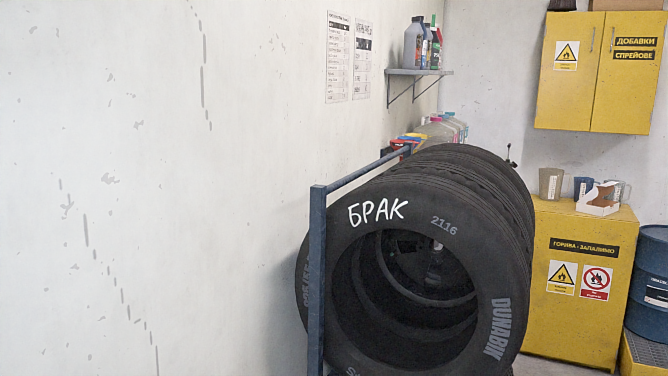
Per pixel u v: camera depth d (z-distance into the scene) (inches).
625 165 122.95
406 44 87.18
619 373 117.81
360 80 77.86
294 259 62.90
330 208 54.94
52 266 30.66
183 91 40.11
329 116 68.26
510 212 58.55
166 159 39.14
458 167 62.83
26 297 29.25
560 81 113.88
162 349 41.16
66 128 30.53
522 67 127.31
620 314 113.33
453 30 131.81
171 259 40.99
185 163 41.32
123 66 34.12
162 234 39.65
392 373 55.95
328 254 55.59
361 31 75.91
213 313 47.50
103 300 34.74
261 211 53.87
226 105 45.78
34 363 30.21
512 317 49.16
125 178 35.41
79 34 30.64
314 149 64.87
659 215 122.31
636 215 124.23
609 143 123.31
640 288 114.81
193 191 42.69
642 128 109.60
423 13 111.15
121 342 36.77
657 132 118.97
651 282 112.15
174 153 39.93
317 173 66.61
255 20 48.68
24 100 27.83
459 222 49.24
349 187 78.78
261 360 57.61
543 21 123.40
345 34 70.15
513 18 125.81
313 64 61.82
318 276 54.71
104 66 32.65
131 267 36.90
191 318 44.37
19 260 28.60
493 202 57.62
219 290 48.02
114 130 34.02
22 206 28.41
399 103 100.72
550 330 120.03
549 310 119.17
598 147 124.41
